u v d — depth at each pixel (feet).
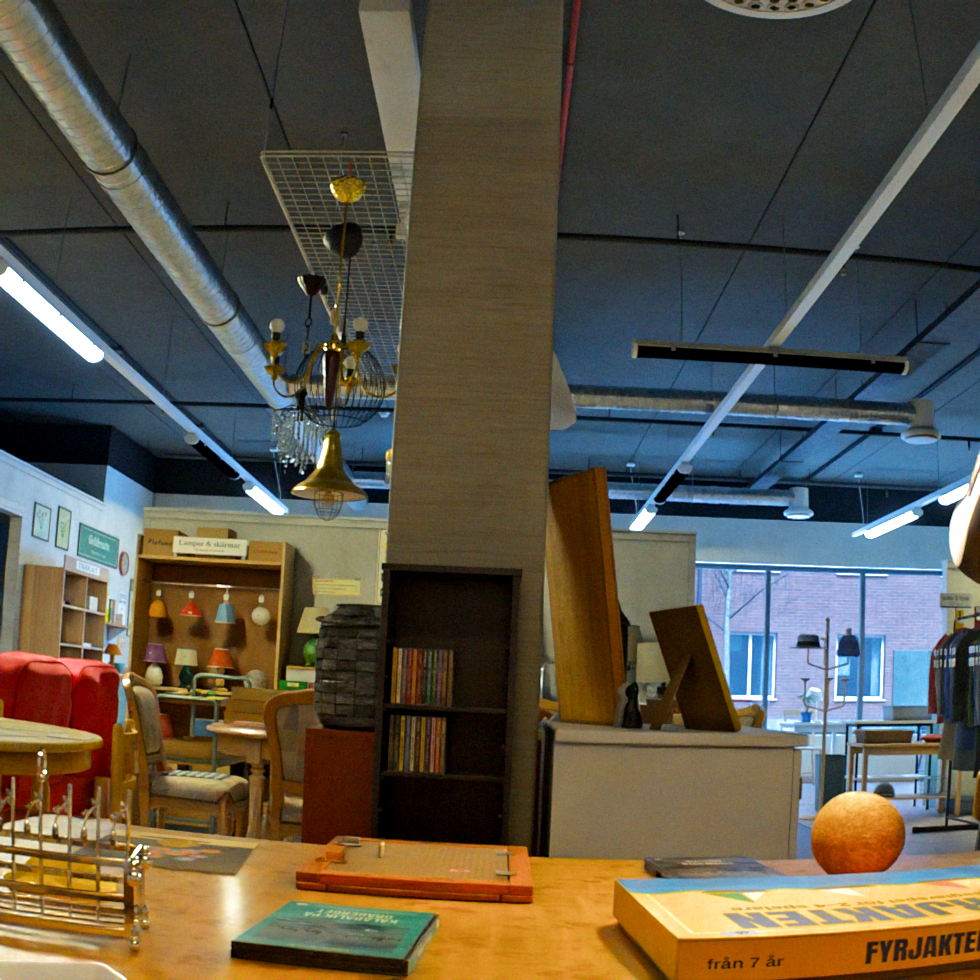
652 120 16.130
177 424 37.616
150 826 18.771
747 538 43.000
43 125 16.385
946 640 24.641
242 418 36.414
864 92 14.679
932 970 2.514
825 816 4.074
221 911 3.143
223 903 3.266
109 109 12.947
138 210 15.336
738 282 22.540
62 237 21.162
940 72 13.828
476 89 9.689
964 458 37.152
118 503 39.196
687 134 16.485
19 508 30.347
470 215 9.481
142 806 15.165
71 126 12.665
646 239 19.341
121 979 1.833
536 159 9.569
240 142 17.255
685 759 8.150
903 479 41.260
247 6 13.334
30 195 19.080
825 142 16.312
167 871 3.711
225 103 15.955
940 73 13.854
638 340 19.737
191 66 14.827
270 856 4.296
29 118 16.108
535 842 10.557
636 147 17.036
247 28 13.882
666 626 9.051
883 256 19.313
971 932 2.522
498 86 9.694
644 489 37.402
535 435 9.160
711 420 25.416
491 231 9.455
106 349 21.707
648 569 27.347
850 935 2.506
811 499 43.243
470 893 3.634
